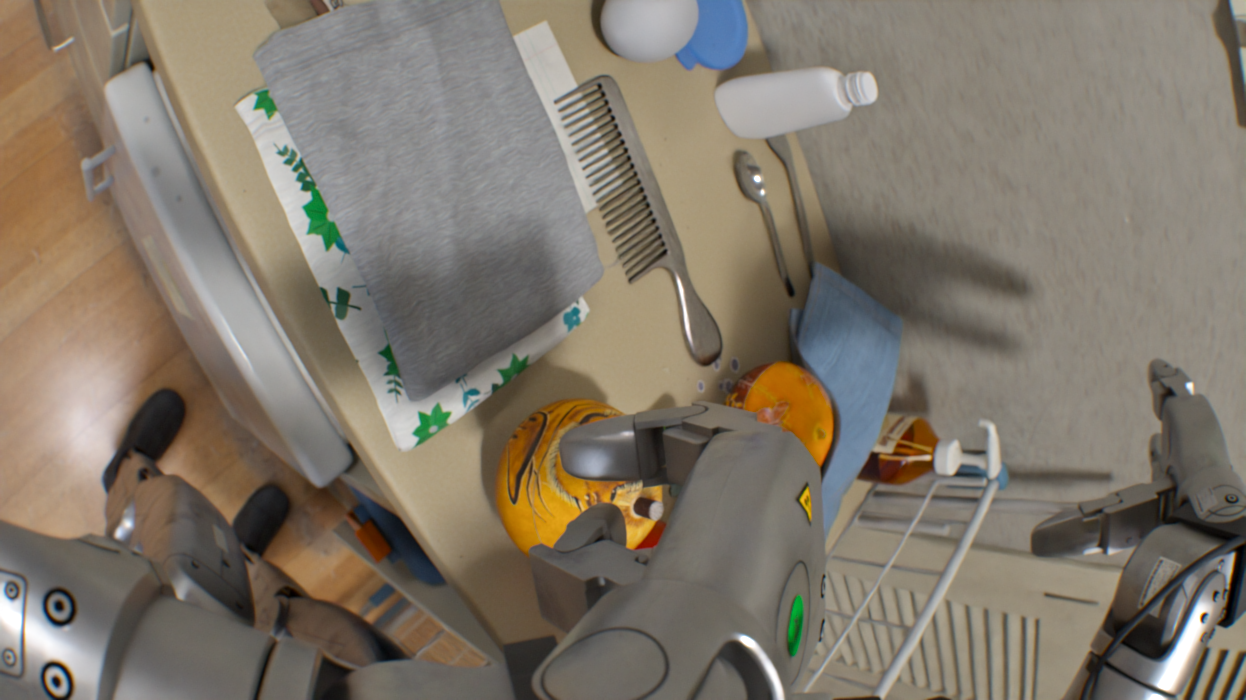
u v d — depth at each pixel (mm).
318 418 641
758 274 610
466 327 399
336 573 1156
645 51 460
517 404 456
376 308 364
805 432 531
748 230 599
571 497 384
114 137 540
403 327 373
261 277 351
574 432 283
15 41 713
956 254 608
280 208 349
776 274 627
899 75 549
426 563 866
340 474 700
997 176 537
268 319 608
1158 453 389
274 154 331
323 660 142
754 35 601
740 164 584
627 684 129
